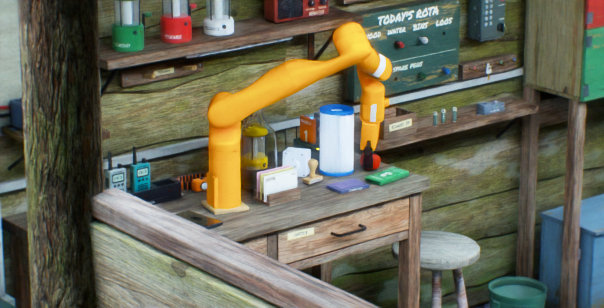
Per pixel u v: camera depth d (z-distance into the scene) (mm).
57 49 2508
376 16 5583
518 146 6296
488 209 6270
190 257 2405
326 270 5698
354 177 5265
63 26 2499
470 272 6280
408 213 5259
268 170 5042
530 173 6229
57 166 2562
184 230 2454
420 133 5706
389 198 5163
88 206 2596
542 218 6302
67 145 2553
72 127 2546
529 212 6276
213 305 2377
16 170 4922
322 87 5613
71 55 2513
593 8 5865
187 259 2412
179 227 2467
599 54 5942
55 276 2617
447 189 6098
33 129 2559
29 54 2525
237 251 2372
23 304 4952
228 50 5068
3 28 4738
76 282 2619
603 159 6616
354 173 5304
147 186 4999
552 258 6299
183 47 4947
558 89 6027
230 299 2338
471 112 5954
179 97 5246
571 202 6079
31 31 2511
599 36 5919
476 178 6184
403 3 5717
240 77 5384
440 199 6085
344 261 5857
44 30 2502
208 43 4999
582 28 5883
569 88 5984
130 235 2549
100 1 4977
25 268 4911
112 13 5010
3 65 4765
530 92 6138
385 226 5208
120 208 2547
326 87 5624
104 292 2620
